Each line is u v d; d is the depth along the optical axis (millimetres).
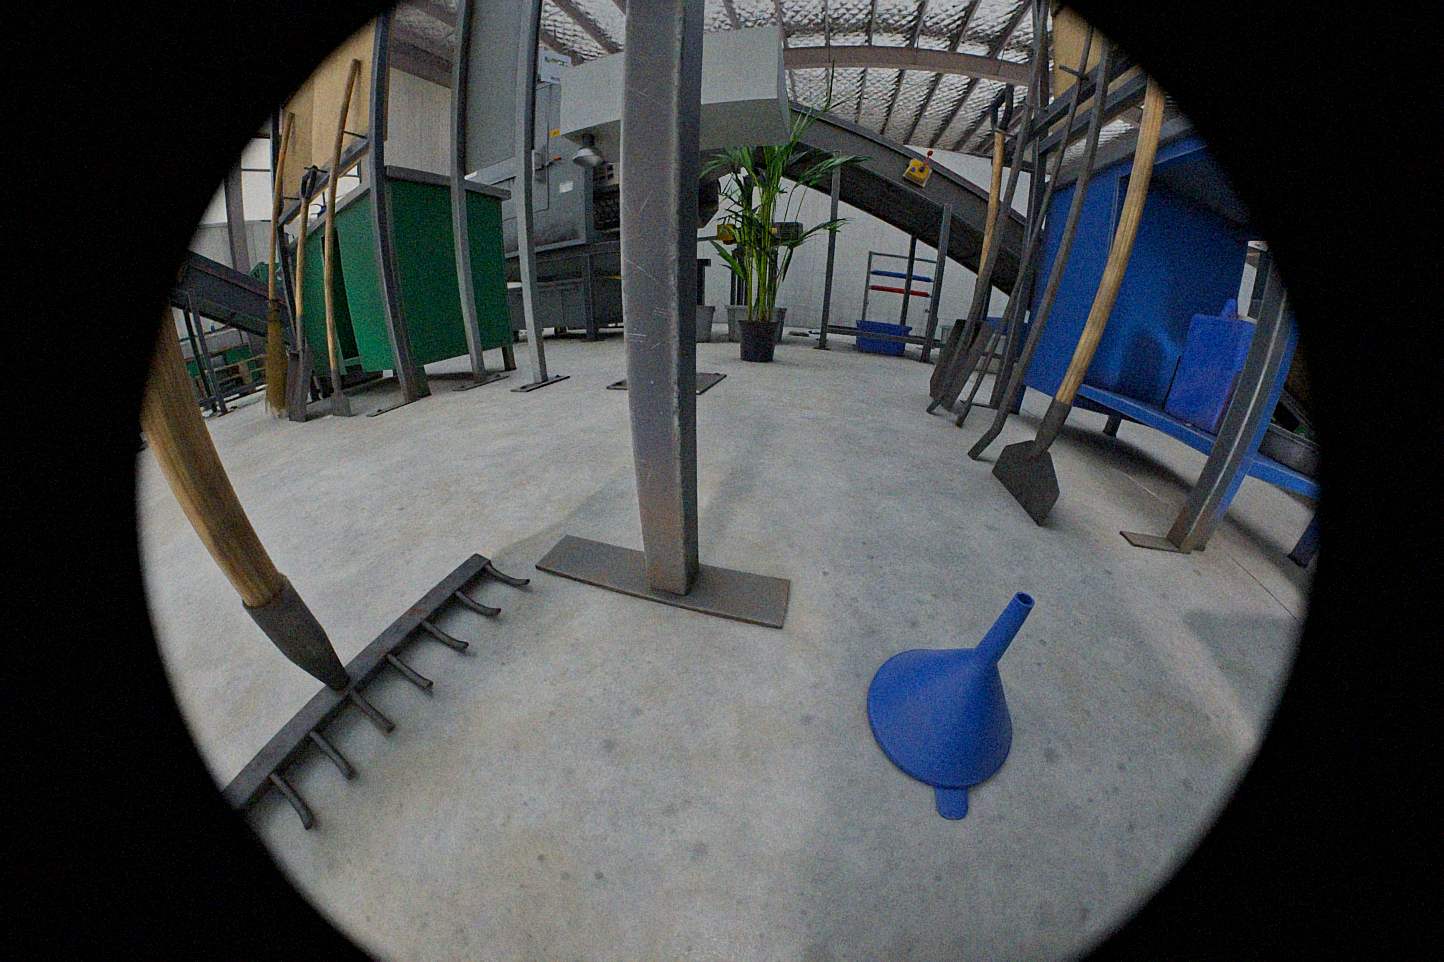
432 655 234
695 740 204
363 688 186
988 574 349
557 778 172
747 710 225
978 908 100
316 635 149
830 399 1033
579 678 239
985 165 3633
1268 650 167
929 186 1747
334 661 164
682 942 101
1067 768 157
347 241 827
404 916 79
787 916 113
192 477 72
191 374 2447
